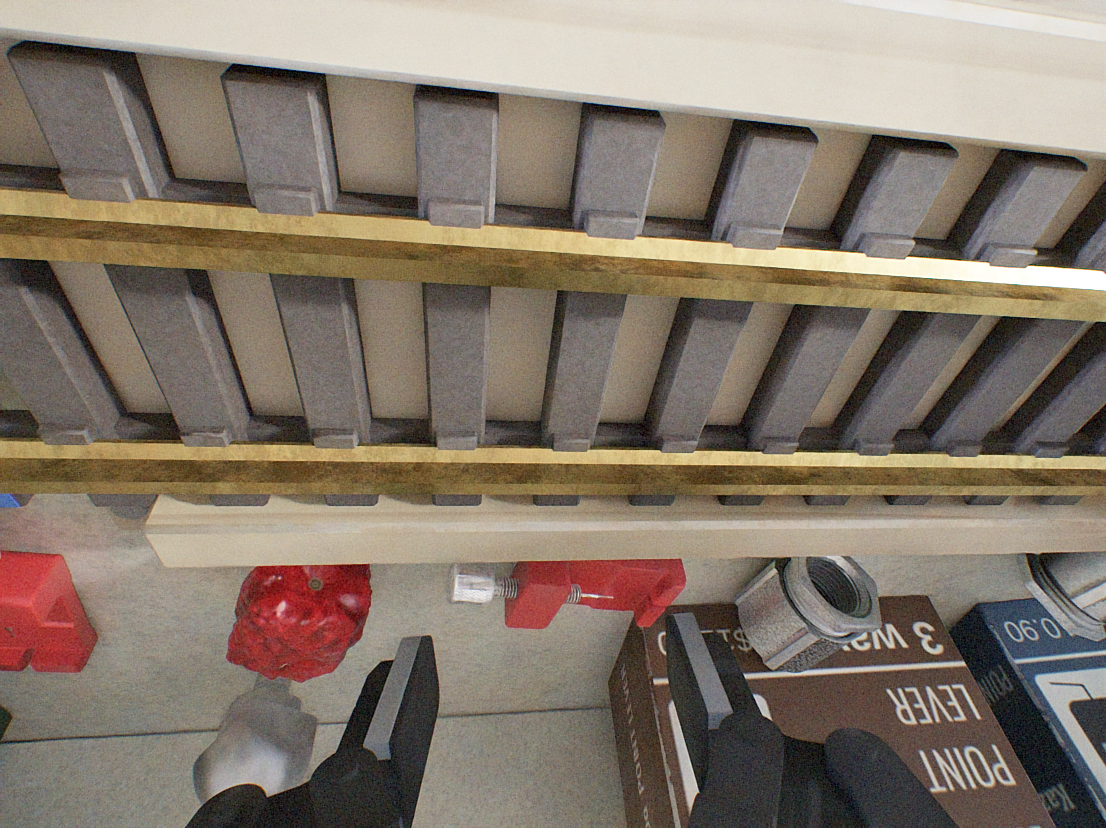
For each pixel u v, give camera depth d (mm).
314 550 137
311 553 138
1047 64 78
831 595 204
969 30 74
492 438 126
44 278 94
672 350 116
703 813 94
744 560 208
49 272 95
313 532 133
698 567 208
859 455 135
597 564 188
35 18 64
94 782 244
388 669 147
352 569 169
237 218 83
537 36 70
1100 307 101
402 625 216
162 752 254
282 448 115
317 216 84
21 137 83
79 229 78
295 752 196
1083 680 229
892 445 134
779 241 95
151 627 200
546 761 271
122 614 192
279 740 197
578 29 70
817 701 205
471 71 72
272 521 132
